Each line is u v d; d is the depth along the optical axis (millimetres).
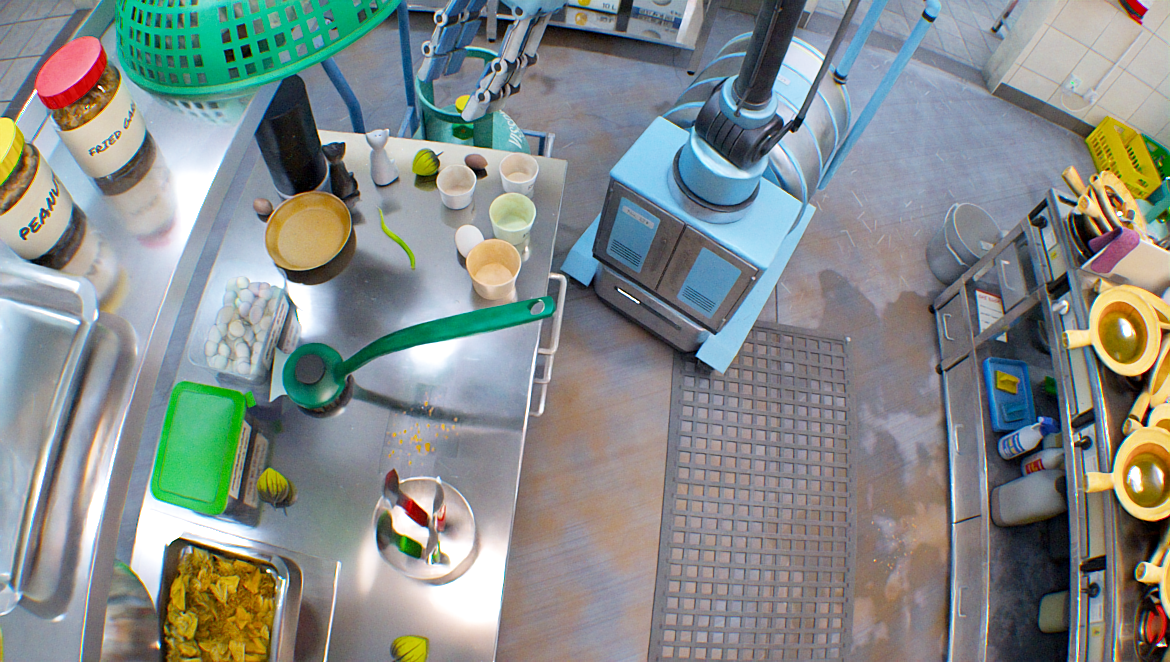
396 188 1043
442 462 868
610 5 2285
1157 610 952
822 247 2156
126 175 448
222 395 790
